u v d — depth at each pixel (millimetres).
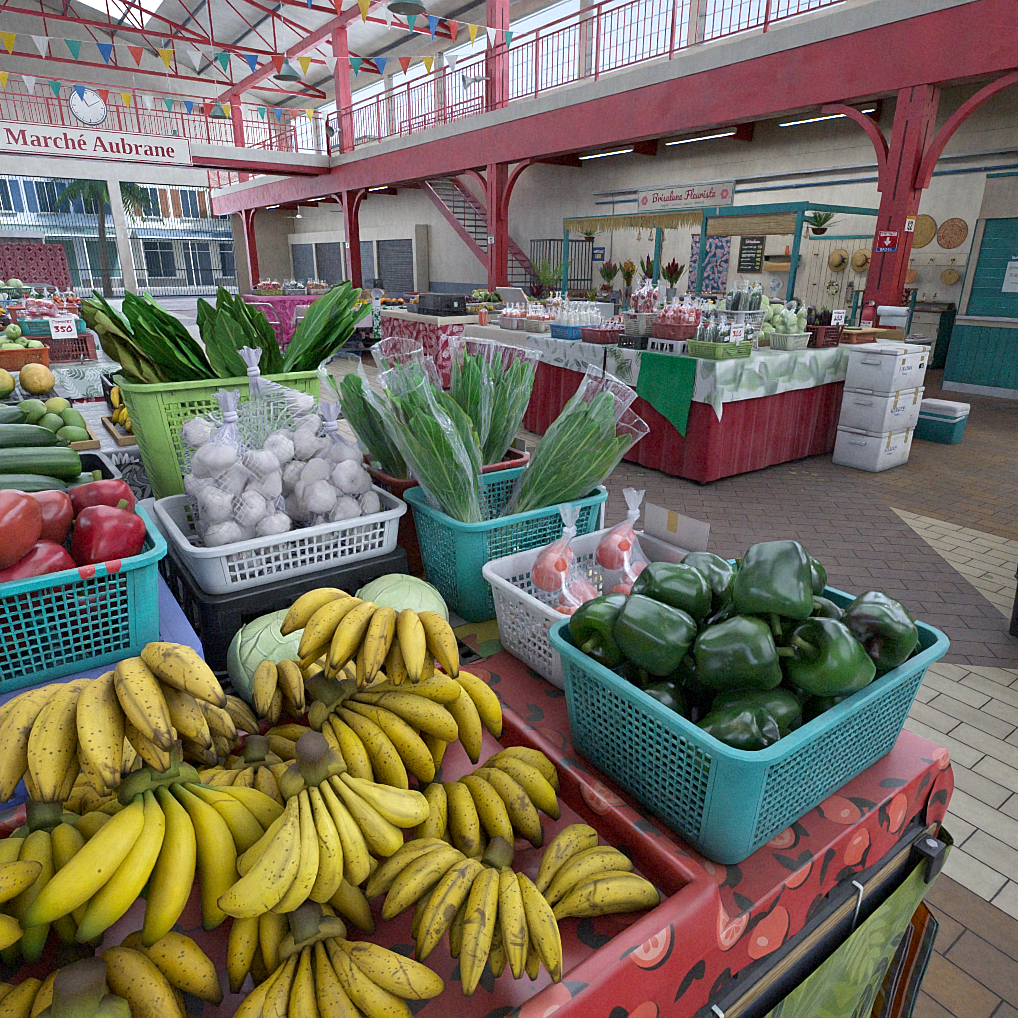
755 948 644
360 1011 476
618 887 591
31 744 475
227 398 938
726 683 671
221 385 1151
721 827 642
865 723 727
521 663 1000
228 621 953
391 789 537
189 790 552
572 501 1119
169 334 1108
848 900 743
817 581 842
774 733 633
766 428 5193
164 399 1108
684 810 729
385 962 479
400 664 611
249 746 681
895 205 7843
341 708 635
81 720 467
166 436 1131
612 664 747
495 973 525
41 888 498
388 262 24192
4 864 457
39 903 448
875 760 794
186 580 1005
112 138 16343
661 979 557
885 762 807
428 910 517
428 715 619
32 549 719
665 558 1092
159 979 486
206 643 961
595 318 6066
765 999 674
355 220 19129
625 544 1024
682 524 1077
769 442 5291
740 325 4773
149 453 1152
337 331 1226
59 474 997
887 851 758
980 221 8276
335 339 1268
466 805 627
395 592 966
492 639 1064
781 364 5088
